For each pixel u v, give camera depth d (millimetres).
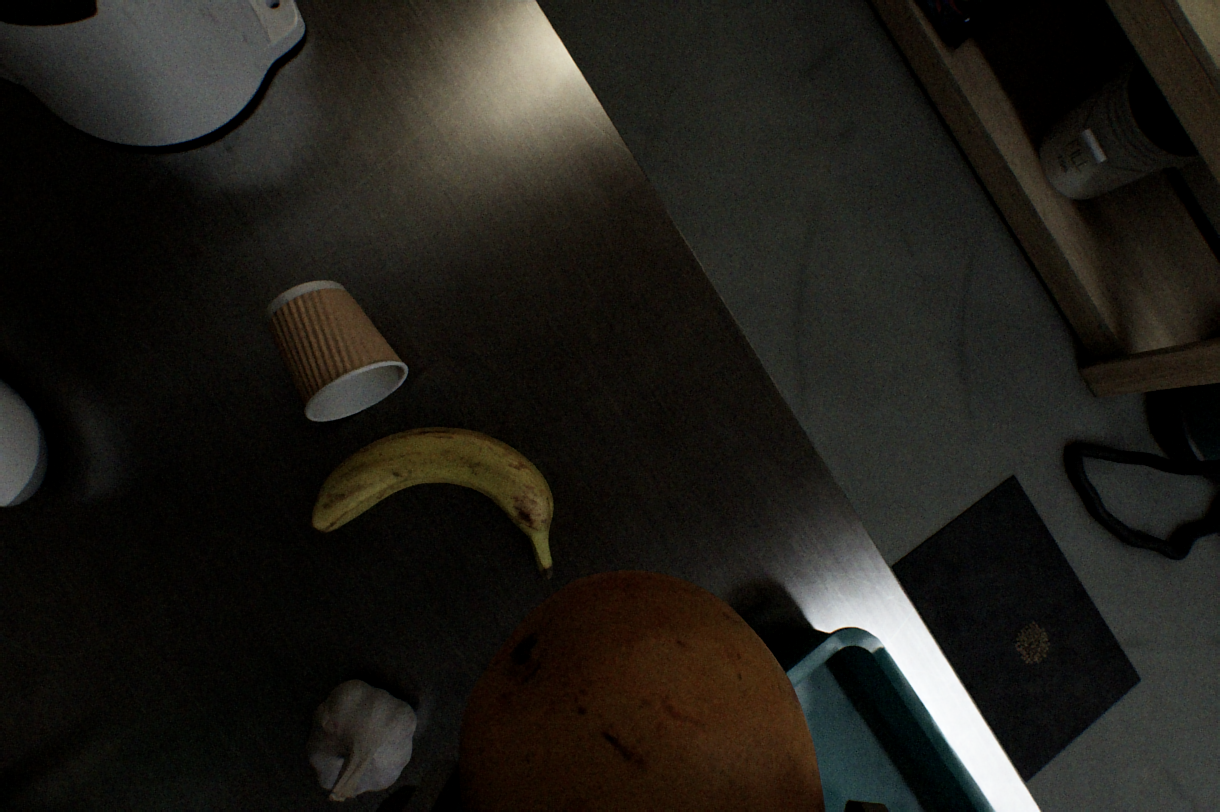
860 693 404
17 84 363
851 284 1433
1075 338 1519
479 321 394
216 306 369
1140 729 1446
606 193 416
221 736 348
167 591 350
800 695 401
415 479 357
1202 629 1499
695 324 417
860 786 401
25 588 339
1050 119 1447
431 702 368
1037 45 1461
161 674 346
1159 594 1489
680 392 411
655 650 101
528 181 408
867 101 1486
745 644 110
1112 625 1460
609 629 105
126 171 368
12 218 355
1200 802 1454
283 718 354
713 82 1424
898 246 1462
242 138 380
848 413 1401
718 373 416
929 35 1414
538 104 414
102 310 359
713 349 418
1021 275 1510
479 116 406
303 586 362
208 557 355
